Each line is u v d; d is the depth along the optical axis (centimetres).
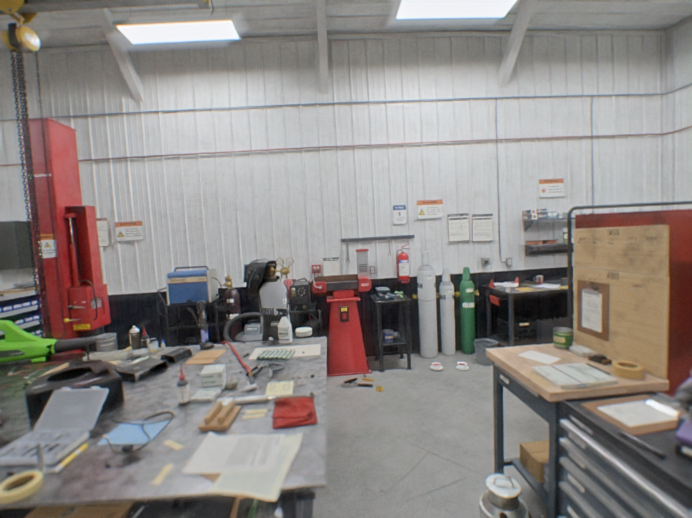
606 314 178.4
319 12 362.9
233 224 436.8
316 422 131.0
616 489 107.9
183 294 395.2
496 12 336.6
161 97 421.8
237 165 431.9
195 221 434.4
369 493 208.6
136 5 251.4
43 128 263.0
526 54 438.4
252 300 444.7
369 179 440.6
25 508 169.7
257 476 101.7
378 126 436.4
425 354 435.6
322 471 103.3
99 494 97.3
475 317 459.9
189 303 396.3
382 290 407.5
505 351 197.8
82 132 420.3
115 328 438.9
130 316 439.0
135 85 405.1
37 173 265.2
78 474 106.7
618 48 443.1
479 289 457.5
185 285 394.6
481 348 398.3
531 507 189.4
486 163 446.0
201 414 143.0
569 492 131.2
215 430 129.8
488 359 396.7
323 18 367.5
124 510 164.8
